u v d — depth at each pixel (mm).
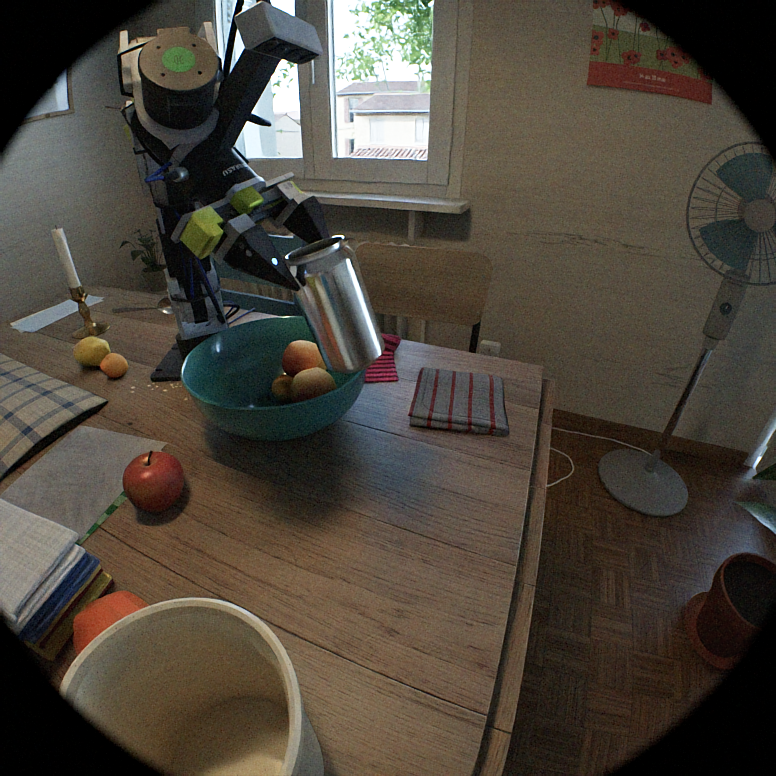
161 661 210
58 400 570
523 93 1181
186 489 458
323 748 251
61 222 1526
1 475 447
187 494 452
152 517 421
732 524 1257
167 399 612
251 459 503
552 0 997
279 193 362
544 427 600
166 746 224
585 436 1680
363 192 1563
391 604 348
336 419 493
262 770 230
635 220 1247
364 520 426
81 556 309
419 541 405
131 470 398
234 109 287
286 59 280
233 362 598
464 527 419
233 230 295
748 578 875
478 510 438
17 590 257
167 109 252
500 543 402
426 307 1122
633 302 1384
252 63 264
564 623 1015
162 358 723
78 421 558
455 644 318
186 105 242
